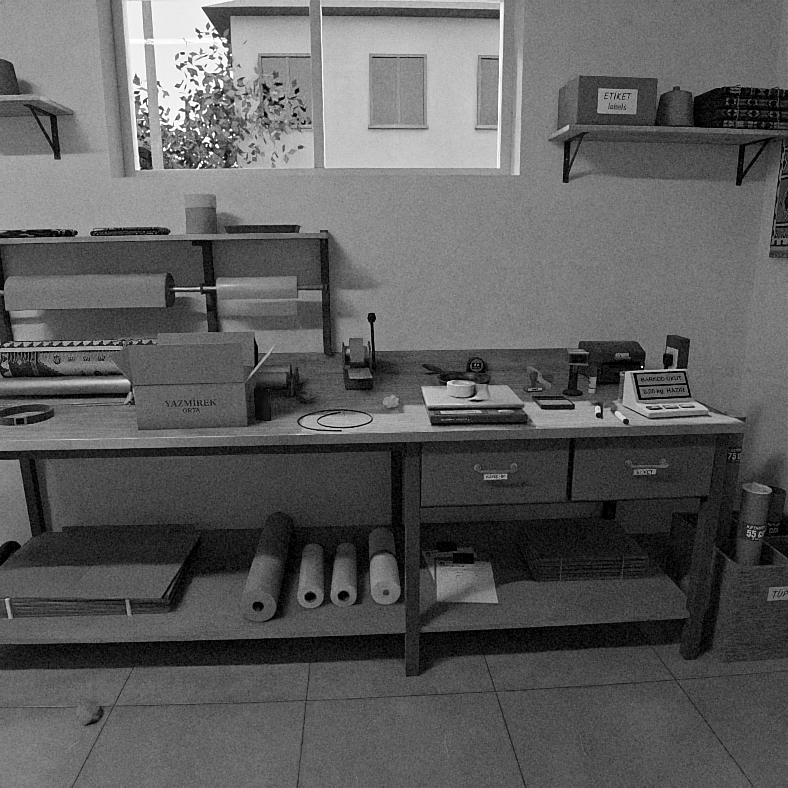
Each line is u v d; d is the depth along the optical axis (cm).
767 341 249.4
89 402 209.7
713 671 198.3
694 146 242.1
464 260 247.9
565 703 186.0
